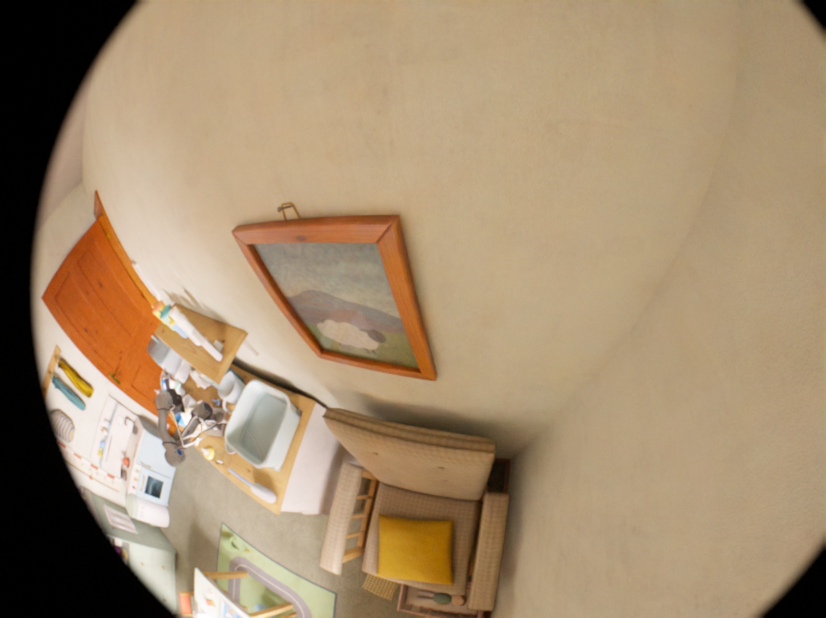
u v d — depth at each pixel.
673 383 0.195
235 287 0.381
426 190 0.212
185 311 0.568
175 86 0.088
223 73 0.107
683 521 0.102
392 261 0.252
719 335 0.142
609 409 0.329
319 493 0.752
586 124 0.151
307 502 0.657
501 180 0.197
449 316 0.335
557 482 0.467
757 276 0.102
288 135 0.174
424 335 0.357
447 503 0.880
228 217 0.251
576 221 0.213
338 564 0.485
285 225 0.234
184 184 0.204
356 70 0.135
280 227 0.234
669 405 0.193
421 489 0.848
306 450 0.740
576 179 0.185
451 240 0.248
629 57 0.104
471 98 0.151
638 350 0.280
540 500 0.548
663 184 0.168
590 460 0.343
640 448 0.220
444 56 0.129
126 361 0.591
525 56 0.123
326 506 0.773
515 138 0.170
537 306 0.299
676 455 0.155
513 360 0.398
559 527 0.362
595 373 0.407
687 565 0.061
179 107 0.113
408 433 0.604
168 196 0.218
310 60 0.123
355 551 0.666
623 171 0.170
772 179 0.075
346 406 0.856
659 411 0.207
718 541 0.052
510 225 0.227
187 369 0.770
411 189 0.212
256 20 0.077
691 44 0.074
